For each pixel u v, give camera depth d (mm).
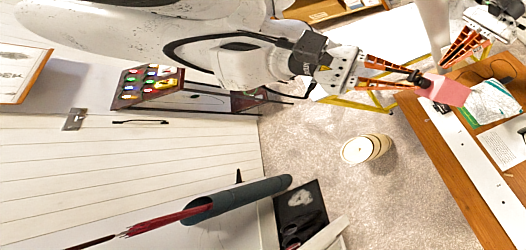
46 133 661
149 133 879
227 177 1032
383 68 292
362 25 800
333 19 2000
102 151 737
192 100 1118
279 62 205
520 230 407
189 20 174
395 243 1022
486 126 547
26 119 645
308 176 1206
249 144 1248
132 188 744
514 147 514
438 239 1027
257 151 1265
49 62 760
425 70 1624
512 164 491
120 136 799
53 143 660
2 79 621
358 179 1190
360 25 801
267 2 399
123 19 149
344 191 1157
